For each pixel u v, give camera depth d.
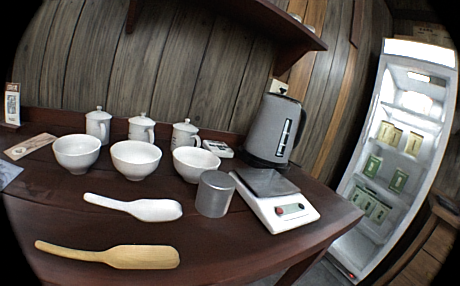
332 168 1.143
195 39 0.467
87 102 0.383
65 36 0.265
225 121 0.624
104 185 0.218
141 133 0.356
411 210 0.568
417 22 0.733
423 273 0.365
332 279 0.834
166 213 0.217
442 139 0.450
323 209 0.344
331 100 0.859
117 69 0.396
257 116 0.493
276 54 0.608
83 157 0.192
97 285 0.084
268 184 0.326
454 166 0.570
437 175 0.716
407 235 0.796
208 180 0.237
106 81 0.392
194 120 0.571
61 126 0.324
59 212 0.128
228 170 0.420
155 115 0.504
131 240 0.153
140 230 0.174
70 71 0.319
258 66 0.597
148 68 0.439
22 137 0.188
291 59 0.542
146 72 0.441
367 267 0.697
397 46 0.661
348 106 0.967
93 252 0.109
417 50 0.537
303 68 0.689
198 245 0.185
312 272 0.900
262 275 0.181
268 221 0.241
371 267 0.673
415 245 0.496
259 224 0.254
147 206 0.210
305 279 0.838
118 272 0.110
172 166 0.355
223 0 0.359
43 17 0.183
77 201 0.162
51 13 0.197
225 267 0.163
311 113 0.816
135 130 0.349
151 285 0.113
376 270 0.875
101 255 0.110
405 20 0.853
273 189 0.311
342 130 1.026
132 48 0.393
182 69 0.488
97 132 0.305
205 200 0.234
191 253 0.169
